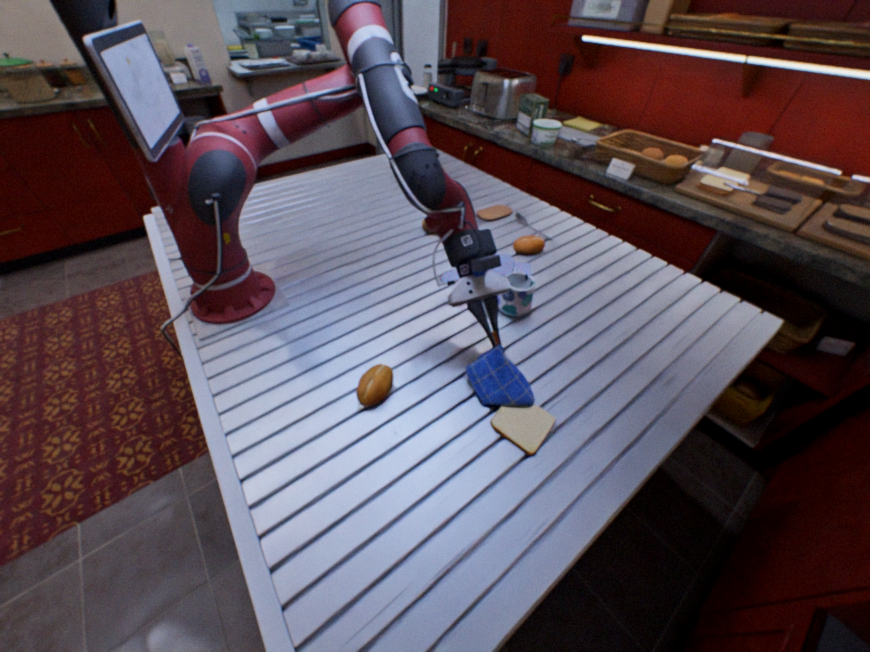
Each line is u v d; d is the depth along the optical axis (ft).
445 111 6.418
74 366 5.719
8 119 6.143
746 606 2.864
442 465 2.050
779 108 4.354
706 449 4.896
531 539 1.787
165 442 4.824
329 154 12.067
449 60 7.443
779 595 2.635
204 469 4.572
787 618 2.402
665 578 3.824
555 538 1.792
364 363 2.615
